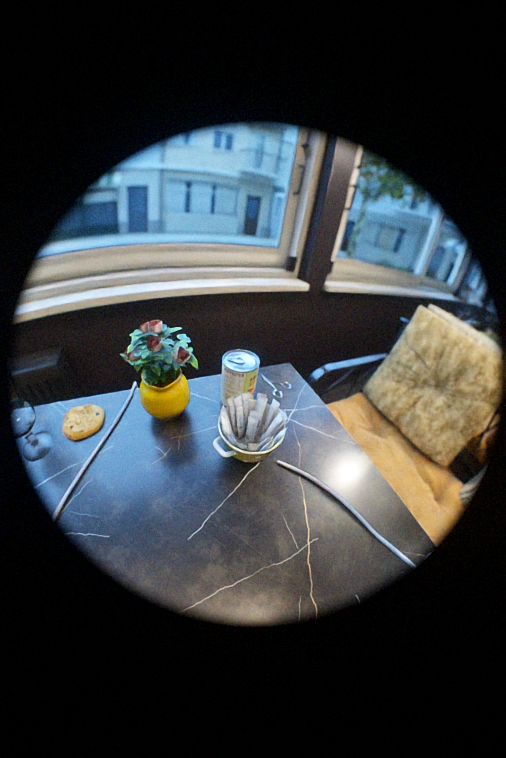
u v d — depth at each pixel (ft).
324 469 1.284
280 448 1.370
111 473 1.053
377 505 1.113
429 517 1.790
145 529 0.876
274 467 1.258
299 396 1.785
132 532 0.849
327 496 1.145
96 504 0.903
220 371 3.481
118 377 2.645
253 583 0.769
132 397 1.511
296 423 1.553
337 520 1.037
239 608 0.676
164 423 1.386
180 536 0.886
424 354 2.455
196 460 1.221
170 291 2.244
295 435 1.467
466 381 2.039
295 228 2.885
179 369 1.320
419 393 2.482
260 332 3.389
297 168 2.336
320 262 3.089
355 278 3.944
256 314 3.140
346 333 4.566
